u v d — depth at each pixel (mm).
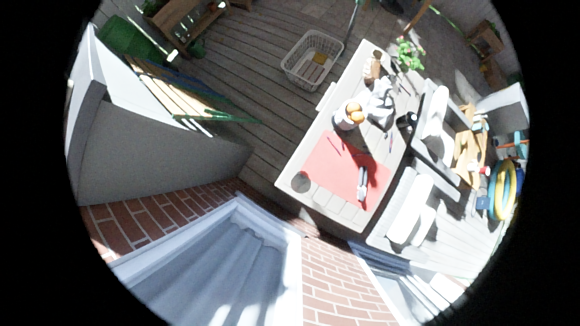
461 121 895
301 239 855
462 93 1483
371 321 270
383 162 777
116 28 559
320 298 379
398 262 1081
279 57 1560
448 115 980
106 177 199
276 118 1422
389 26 1688
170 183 491
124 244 165
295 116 1423
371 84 837
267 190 1291
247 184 1300
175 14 1028
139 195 336
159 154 383
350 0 1798
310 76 1495
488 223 1025
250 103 1455
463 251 992
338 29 1648
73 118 93
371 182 755
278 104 1449
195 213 513
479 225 1050
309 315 277
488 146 1306
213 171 831
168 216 384
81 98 100
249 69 1535
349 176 765
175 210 439
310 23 1679
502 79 1322
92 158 153
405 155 1009
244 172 1324
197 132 537
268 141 1380
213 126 957
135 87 374
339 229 1207
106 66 256
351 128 716
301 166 781
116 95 215
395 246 709
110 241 135
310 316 273
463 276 852
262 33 1642
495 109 980
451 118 973
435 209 887
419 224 873
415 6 1862
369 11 1747
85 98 104
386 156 783
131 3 685
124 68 422
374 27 1672
